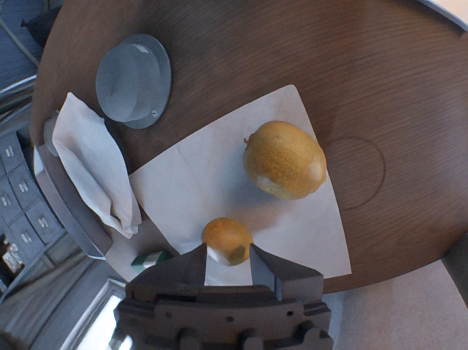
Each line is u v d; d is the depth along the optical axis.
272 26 0.096
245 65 0.114
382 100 0.101
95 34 0.114
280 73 0.112
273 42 0.102
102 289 0.801
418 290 0.238
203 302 0.050
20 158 0.582
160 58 0.117
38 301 0.538
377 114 0.107
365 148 0.121
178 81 0.129
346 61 0.096
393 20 0.070
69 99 0.154
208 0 0.092
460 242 0.124
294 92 0.115
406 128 0.104
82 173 0.192
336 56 0.097
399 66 0.086
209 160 0.154
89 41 0.118
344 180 0.137
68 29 0.110
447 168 0.104
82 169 0.193
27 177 0.632
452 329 0.105
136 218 0.211
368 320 0.259
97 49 0.123
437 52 0.067
